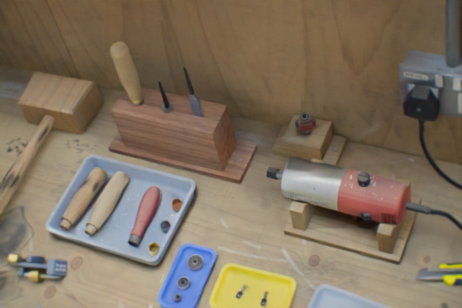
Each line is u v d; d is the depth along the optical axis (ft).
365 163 4.958
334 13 4.373
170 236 4.805
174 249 4.855
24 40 5.732
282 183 4.618
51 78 5.576
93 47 5.464
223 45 4.921
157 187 5.021
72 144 5.486
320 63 4.694
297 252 4.689
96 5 5.134
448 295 4.367
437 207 4.690
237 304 4.557
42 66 5.876
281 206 4.891
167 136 5.029
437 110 4.320
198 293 4.608
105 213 4.995
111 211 5.036
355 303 4.411
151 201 4.955
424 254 4.533
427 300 4.373
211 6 4.719
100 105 5.608
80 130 5.476
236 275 4.663
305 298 4.512
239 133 5.271
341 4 4.308
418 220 4.664
